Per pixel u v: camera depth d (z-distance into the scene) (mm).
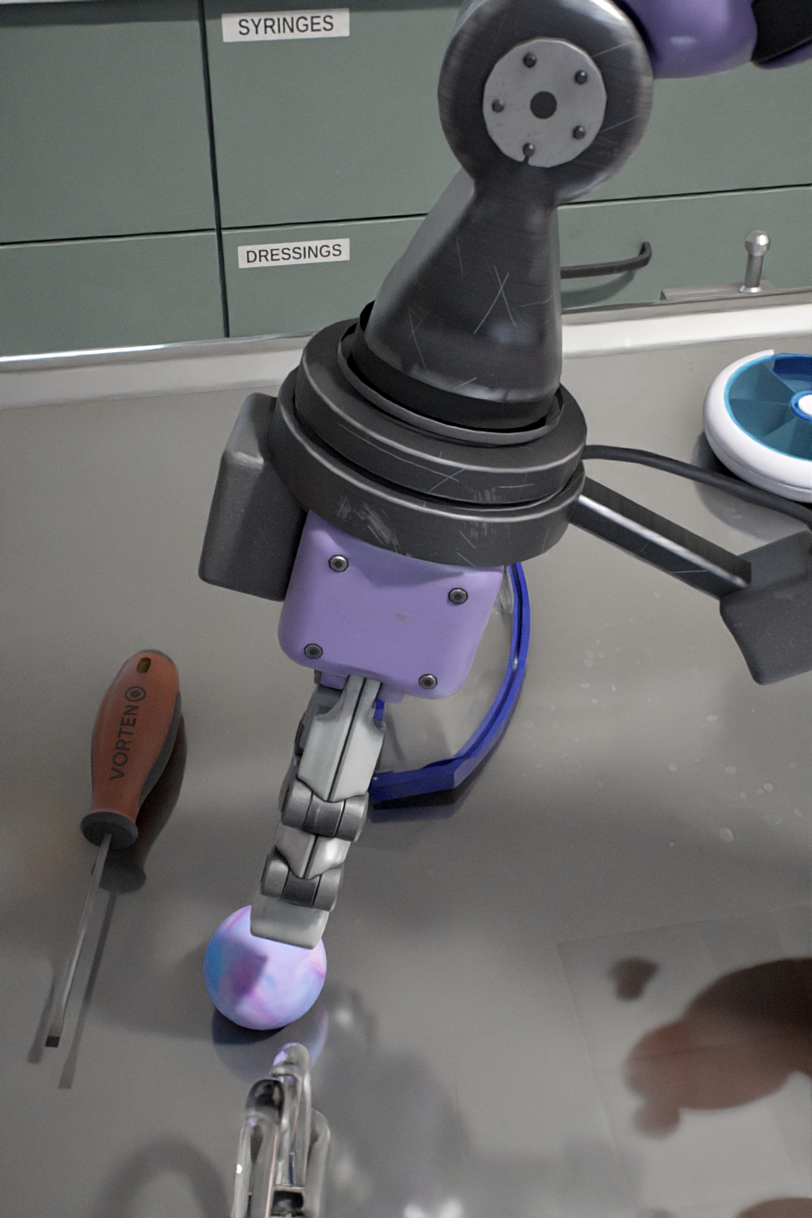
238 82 1263
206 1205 388
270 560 315
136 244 1358
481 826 476
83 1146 397
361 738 327
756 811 485
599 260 1477
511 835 474
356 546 293
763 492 308
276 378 636
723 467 607
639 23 242
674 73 248
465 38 242
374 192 1368
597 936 449
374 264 1426
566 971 440
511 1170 397
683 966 443
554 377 285
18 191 1297
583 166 251
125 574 550
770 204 1469
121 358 627
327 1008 428
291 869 350
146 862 461
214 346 636
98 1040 419
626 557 567
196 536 566
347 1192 391
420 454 279
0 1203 386
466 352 273
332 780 331
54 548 558
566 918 453
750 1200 395
